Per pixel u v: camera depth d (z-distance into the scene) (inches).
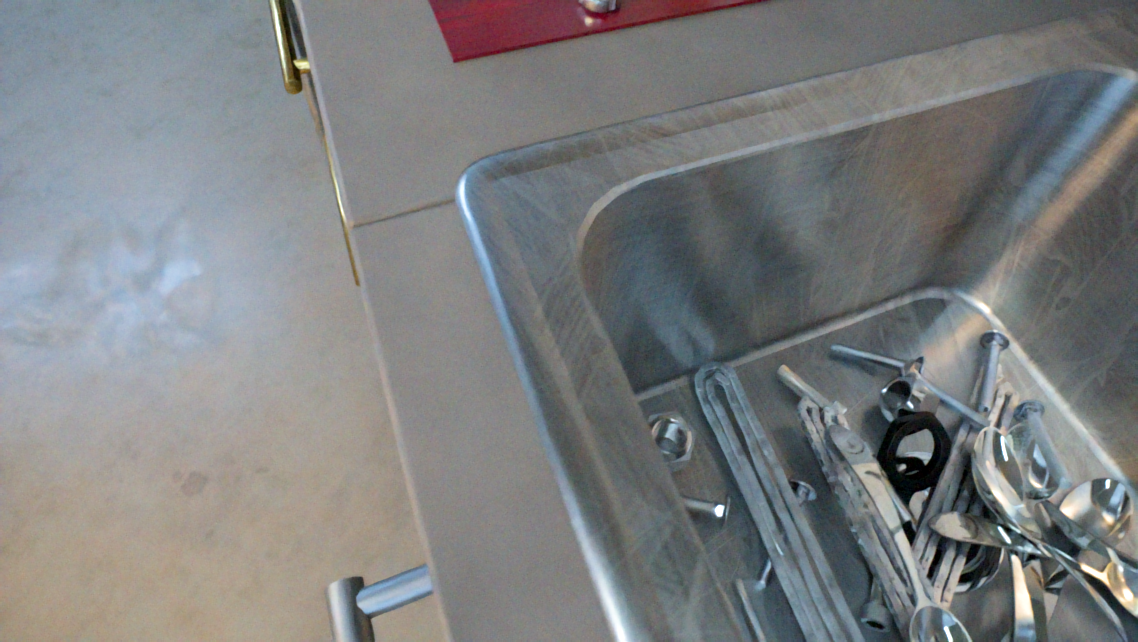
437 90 13.28
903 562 14.63
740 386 18.05
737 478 16.66
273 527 43.48
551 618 8.08
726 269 15.43
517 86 13.47
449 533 8.57
